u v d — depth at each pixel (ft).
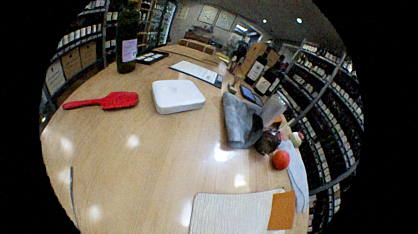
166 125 0.597
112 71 0.744
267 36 7.065
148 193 0.326
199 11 6.594
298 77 3.464
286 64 1.301
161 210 0.295
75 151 0.215
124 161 0.367
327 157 1.254
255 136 0.727
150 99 0.684
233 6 4.689
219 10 6.192
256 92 1.684
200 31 8.659
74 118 0.293
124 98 0.580
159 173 0.409
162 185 0.377
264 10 2.954
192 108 0.743
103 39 1.717
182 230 0.254
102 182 0.242
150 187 0.348
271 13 2.796
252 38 15.113
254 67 1.598
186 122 0.666
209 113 0.805
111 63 3.205
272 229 0.247
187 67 1.267
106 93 0.550
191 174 0.461
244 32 16.927
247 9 4.156
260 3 2.358
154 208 0.290
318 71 1.935
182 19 7.536
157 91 0.648
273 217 0.321
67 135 0.206
